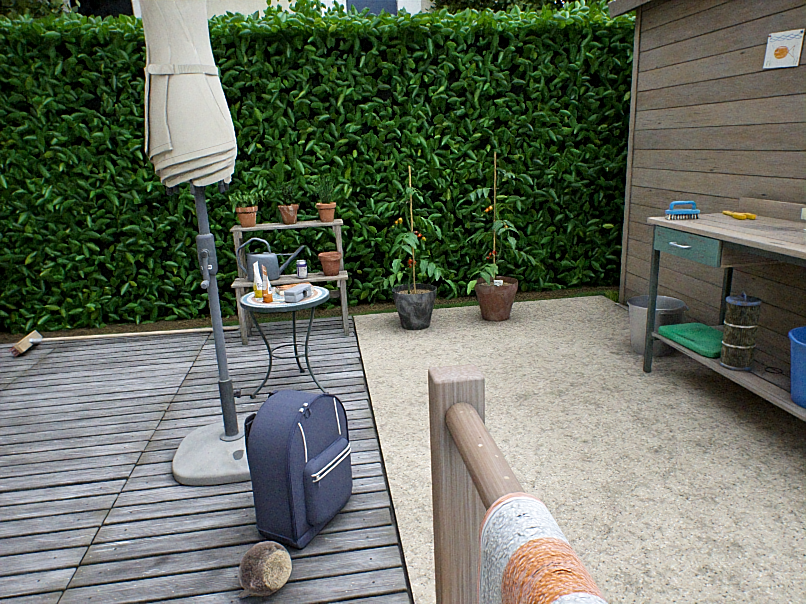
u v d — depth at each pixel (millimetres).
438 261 4595
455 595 545
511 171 4491
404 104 4250
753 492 2025
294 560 1781
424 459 2328
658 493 2043
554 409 2703
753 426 2471
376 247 4574
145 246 4232
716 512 1929
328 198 3870
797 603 1548
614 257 4759
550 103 4416
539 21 4157
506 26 4211
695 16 3206
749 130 2875
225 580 1711
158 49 1901
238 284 3651
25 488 2243
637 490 2066
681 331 2885
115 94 3975
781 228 2431
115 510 2072
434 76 4301
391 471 2253
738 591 1596
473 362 3315
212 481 2189
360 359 3542
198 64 1930
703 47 3163
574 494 2059
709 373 3025
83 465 2381
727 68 2992
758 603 1553
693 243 2558
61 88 3857
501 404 2778
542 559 296
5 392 3164
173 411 2841
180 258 4296
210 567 1769
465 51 4287
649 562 1718
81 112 4022
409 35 4140
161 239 4306
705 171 3229
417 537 1871
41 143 3955
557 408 2712
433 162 4357
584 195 4622
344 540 1863
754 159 2859
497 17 4178
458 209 4545
